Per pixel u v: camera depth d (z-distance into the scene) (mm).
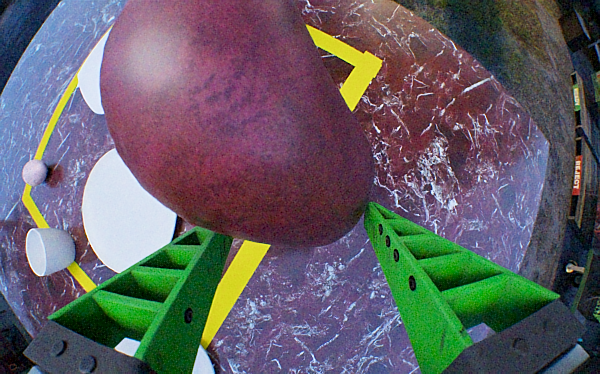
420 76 355
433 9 1432
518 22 1537
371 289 321
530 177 356
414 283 52
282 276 316
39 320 265
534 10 1660
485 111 359
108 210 299
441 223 335
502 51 1457
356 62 349
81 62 324
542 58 1533
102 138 316
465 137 350
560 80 1538
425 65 358
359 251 325
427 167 341
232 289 310
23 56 314
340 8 359
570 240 1357
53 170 303
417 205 335
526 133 365
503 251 338
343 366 308
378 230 82
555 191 1376
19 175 293
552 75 1524
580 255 1361
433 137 346
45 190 298
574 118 1504
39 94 312
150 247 300
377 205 95
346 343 312
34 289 273
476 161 348
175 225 314
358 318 316
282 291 314
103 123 318
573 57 1669
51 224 294
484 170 348
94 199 299
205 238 80
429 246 68
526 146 362
